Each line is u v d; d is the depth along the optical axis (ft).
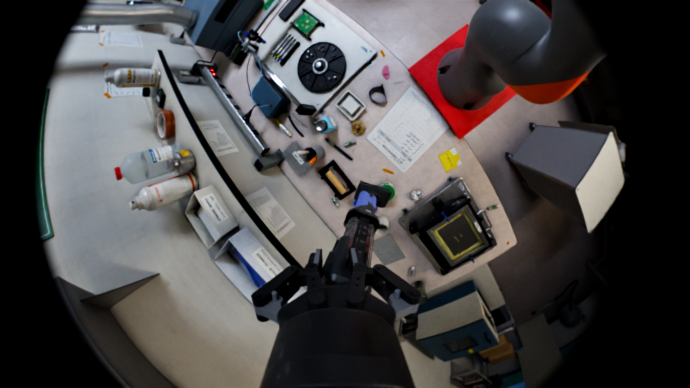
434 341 2.065
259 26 2.029
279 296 0.415
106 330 0.268
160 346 0.613
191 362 0.694
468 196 2.036
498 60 0.718
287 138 2.866
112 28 1.275
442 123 2.041
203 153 1.294
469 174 2.073
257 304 0.362
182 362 0.645
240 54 2.652
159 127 1.409
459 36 1.572
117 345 0.268
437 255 2.238
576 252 3.103
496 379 2.154
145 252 0.974
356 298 0.354
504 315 3.441
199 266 1.298
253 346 1.134
